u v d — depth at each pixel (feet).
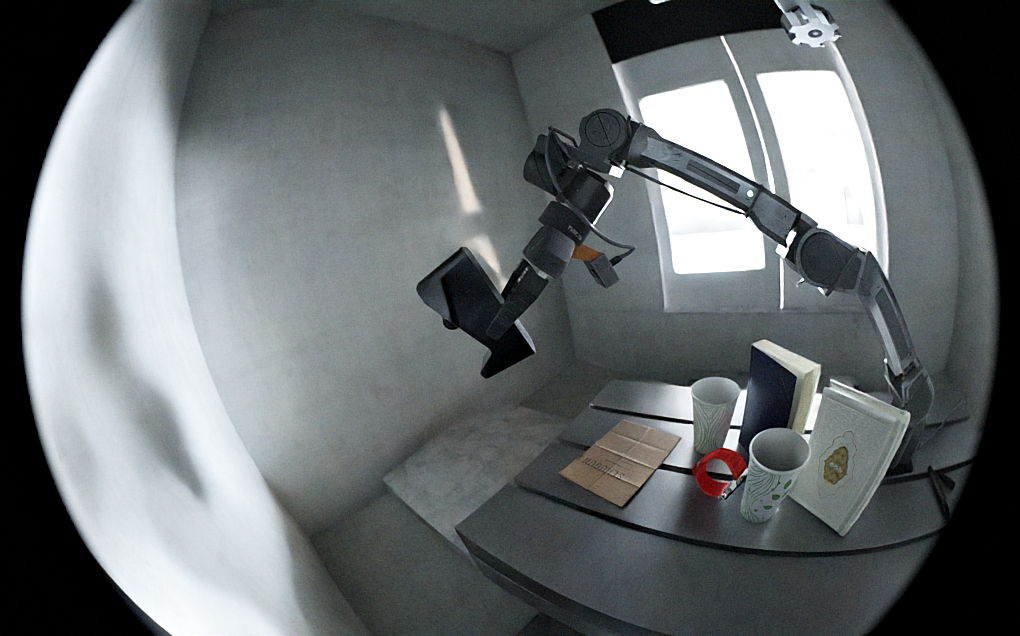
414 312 3.098
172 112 0.867
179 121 1.102
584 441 1.658
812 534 0.498
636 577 0.734
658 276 3.953
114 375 0.310
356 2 1.959
